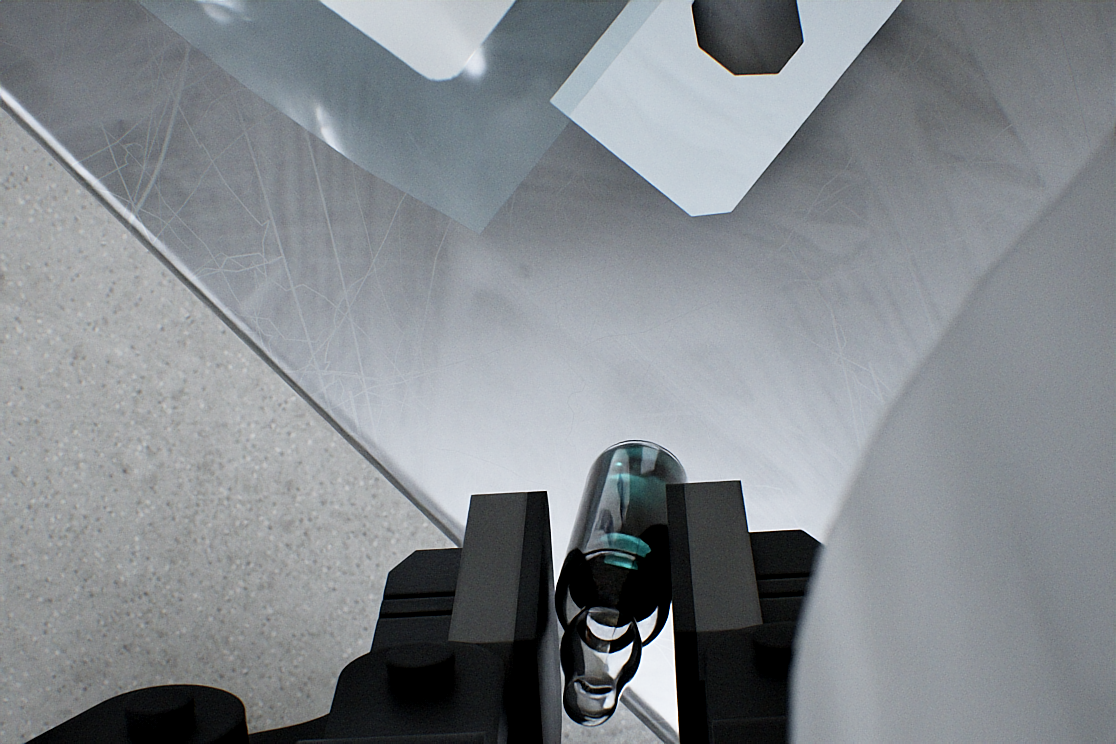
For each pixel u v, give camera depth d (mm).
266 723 1317
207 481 1315
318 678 1313
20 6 375
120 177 375
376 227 370
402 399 371
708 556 197
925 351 362
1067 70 358
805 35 344
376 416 371
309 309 372
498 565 198
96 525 1323
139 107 374
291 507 1311
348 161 371
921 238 362
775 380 365
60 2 375
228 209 373
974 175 360
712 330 365
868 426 363
